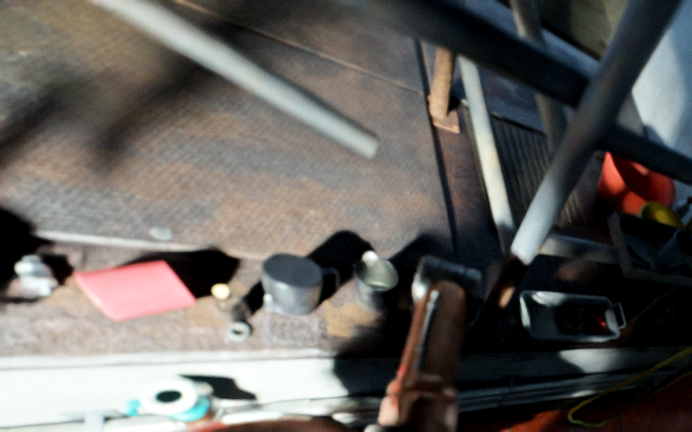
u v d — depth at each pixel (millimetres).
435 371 464
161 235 668
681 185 1766
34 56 647
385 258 896
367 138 363
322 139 898
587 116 460
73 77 668
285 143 845
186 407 657
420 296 543
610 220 799
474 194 1137
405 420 417
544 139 1400
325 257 819
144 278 597
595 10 2022
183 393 696
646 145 535
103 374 618
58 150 628
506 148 1266
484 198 1153
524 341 1074
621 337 1309
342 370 862
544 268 1209
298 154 854
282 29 927
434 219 1009
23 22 652
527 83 438
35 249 589
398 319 884
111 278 576
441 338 493
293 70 910
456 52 389
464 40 379
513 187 1220
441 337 494
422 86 1130
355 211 890
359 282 764
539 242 668
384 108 1027
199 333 671
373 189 934
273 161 818
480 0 1458
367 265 804
